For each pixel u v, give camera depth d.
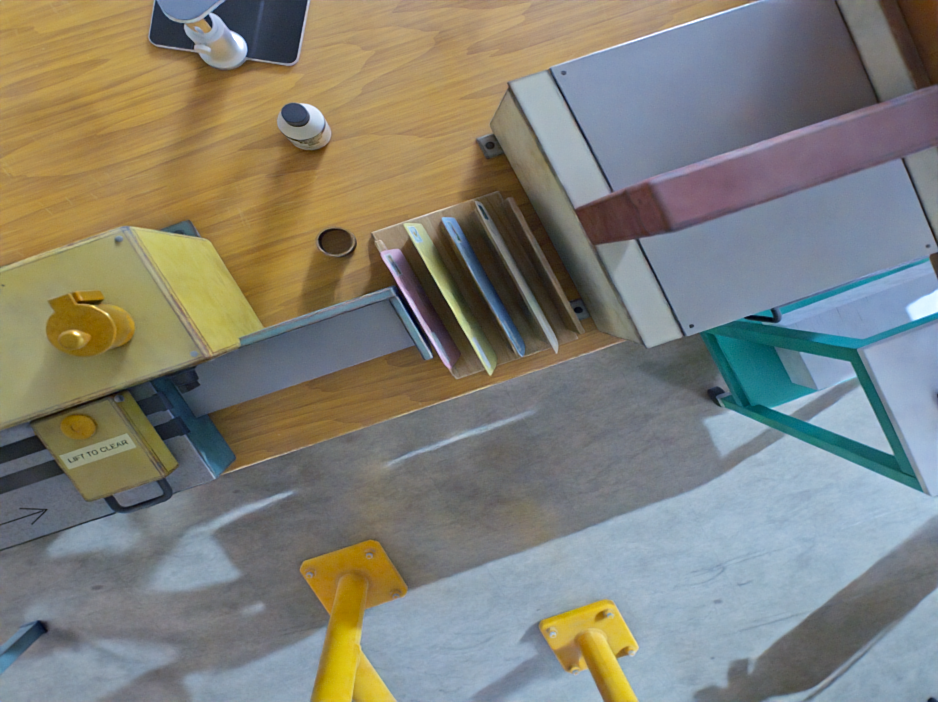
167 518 1.678
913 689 1.911
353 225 0.793
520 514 1.735
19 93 0.744
